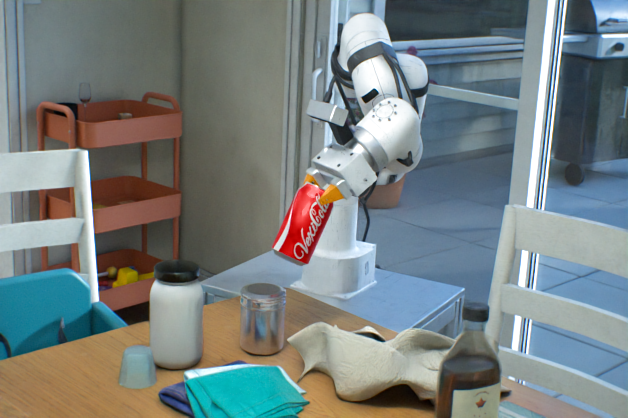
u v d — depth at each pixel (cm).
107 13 352.2
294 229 148.3
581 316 168.7
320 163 152.3
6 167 196.0
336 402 134.3
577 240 169.2
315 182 154.4
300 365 145.4
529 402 137.2
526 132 271.9
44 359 143.2
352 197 187.2
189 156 384.1
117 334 153.4
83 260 206.2
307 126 334.4
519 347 290.4
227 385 129.7
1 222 349.9
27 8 330.6
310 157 337.1
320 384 139.5
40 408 128.6
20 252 348.2
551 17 263.6
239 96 356.4
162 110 350.9
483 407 118.8
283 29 334.0
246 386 130.9
